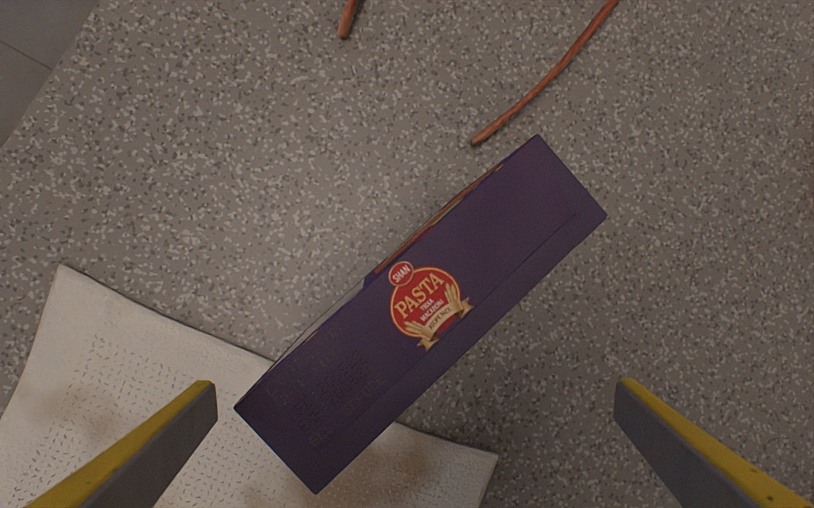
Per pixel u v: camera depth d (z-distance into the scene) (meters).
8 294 0.231
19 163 0.234
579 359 0.268
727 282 0.281
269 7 0.253
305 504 0.242
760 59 0.290
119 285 0.238
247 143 0.249
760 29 0.291
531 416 0.263
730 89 0.287
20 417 0.225
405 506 0.248
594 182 0.273
